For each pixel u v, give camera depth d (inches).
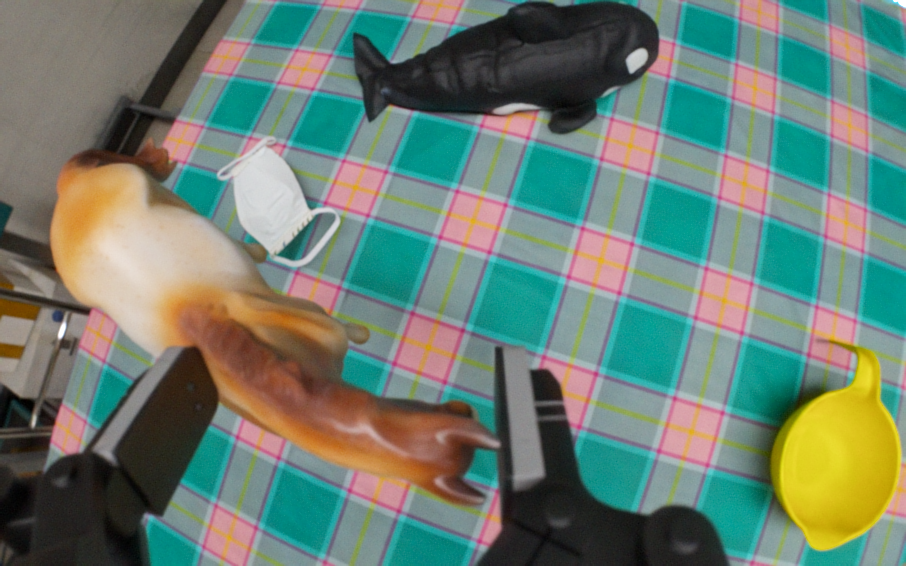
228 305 4.74
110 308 5.06
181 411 3.89
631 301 20.27
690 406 18.94
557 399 3.63
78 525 2.37
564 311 20.50
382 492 19.52
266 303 5.09
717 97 22.06
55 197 52.68
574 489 2.69
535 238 21.38
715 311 19.72
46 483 2.61
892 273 18.95
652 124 22.07
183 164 24.60
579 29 19.66
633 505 18.27
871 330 18.52
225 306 4.70
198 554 19.56
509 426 3.22
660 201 21.14
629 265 20.64
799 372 18.61
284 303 5.46
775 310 19.38
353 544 19.09
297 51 25.48
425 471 3.51
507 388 3.56
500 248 21.45
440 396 20.24
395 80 22.06
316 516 19.53
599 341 20.04
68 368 46.28
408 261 21.77
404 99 22.41
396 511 19.27
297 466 20.14
